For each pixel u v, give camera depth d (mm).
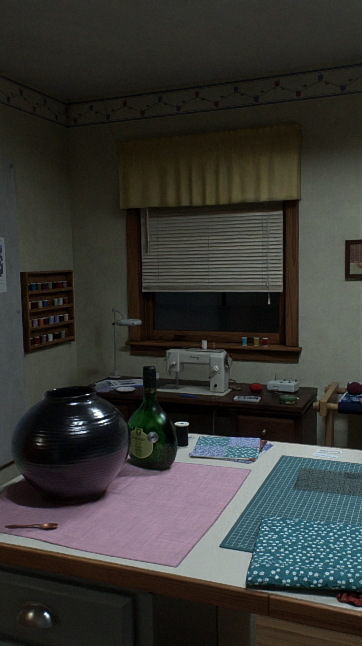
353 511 1341
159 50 2876
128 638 1167
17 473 3323
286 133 3153
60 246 3670
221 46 2841
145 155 3460
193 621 1371
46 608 1224
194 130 3423
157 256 3583
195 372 3567
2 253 3100
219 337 3557
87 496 1411
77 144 3709
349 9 2461
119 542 1218
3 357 3124
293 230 3256
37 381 3476
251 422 2953
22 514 1364
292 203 3243
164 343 3579
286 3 2385
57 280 3632
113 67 3114
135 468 1643
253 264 3373
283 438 2901
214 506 1383
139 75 3254
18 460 1383
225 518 1322
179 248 3528
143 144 3463
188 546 1195
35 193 3426
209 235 3458
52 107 3569
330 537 1201
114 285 3711
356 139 3108
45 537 1247
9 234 3151
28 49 2837
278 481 1524
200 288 3494
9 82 3201
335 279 3215
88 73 3206
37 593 1232
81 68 3122
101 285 3745
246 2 2366
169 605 1236
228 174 3300
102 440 1365
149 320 3717
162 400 3111
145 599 1162
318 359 3290
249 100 3291
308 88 3171
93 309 3783
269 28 2635
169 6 2386
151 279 3616
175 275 3558
